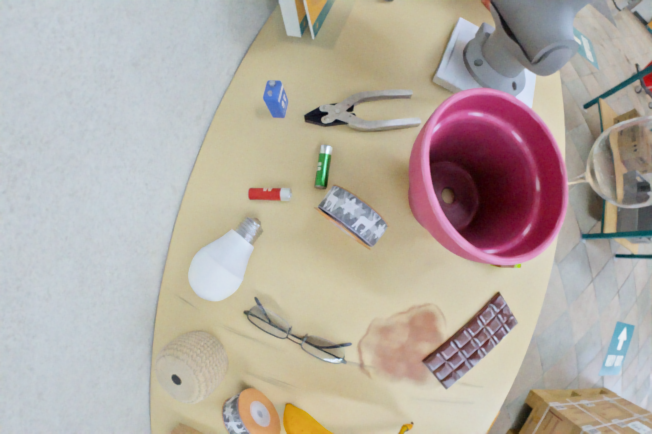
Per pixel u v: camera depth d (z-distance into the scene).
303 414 0.232
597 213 1.164
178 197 0.276
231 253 0.232
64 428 0.100
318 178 0.266
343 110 0.269
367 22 0.295
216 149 0.283
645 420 0.513
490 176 0.241
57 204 0.112
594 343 1.105
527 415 1.080
